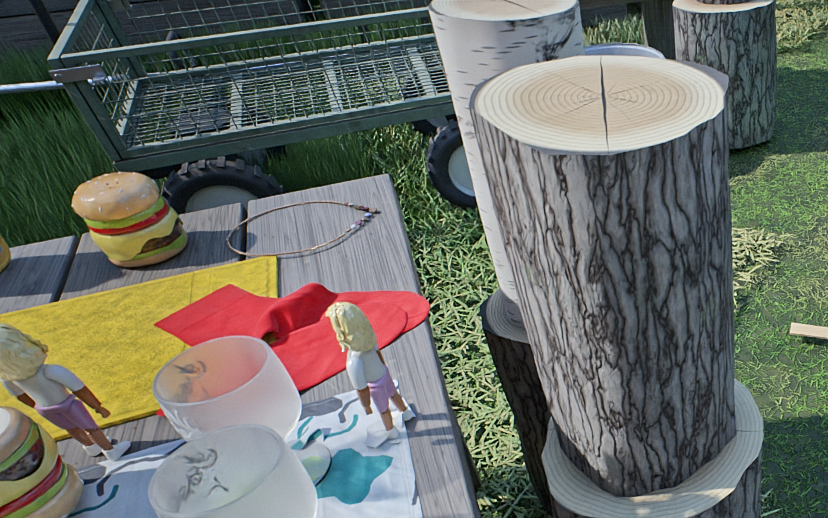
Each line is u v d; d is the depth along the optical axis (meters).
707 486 0.807
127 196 0.789
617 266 0.591
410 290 0.804
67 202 1.878
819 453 1.404
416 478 0.610
